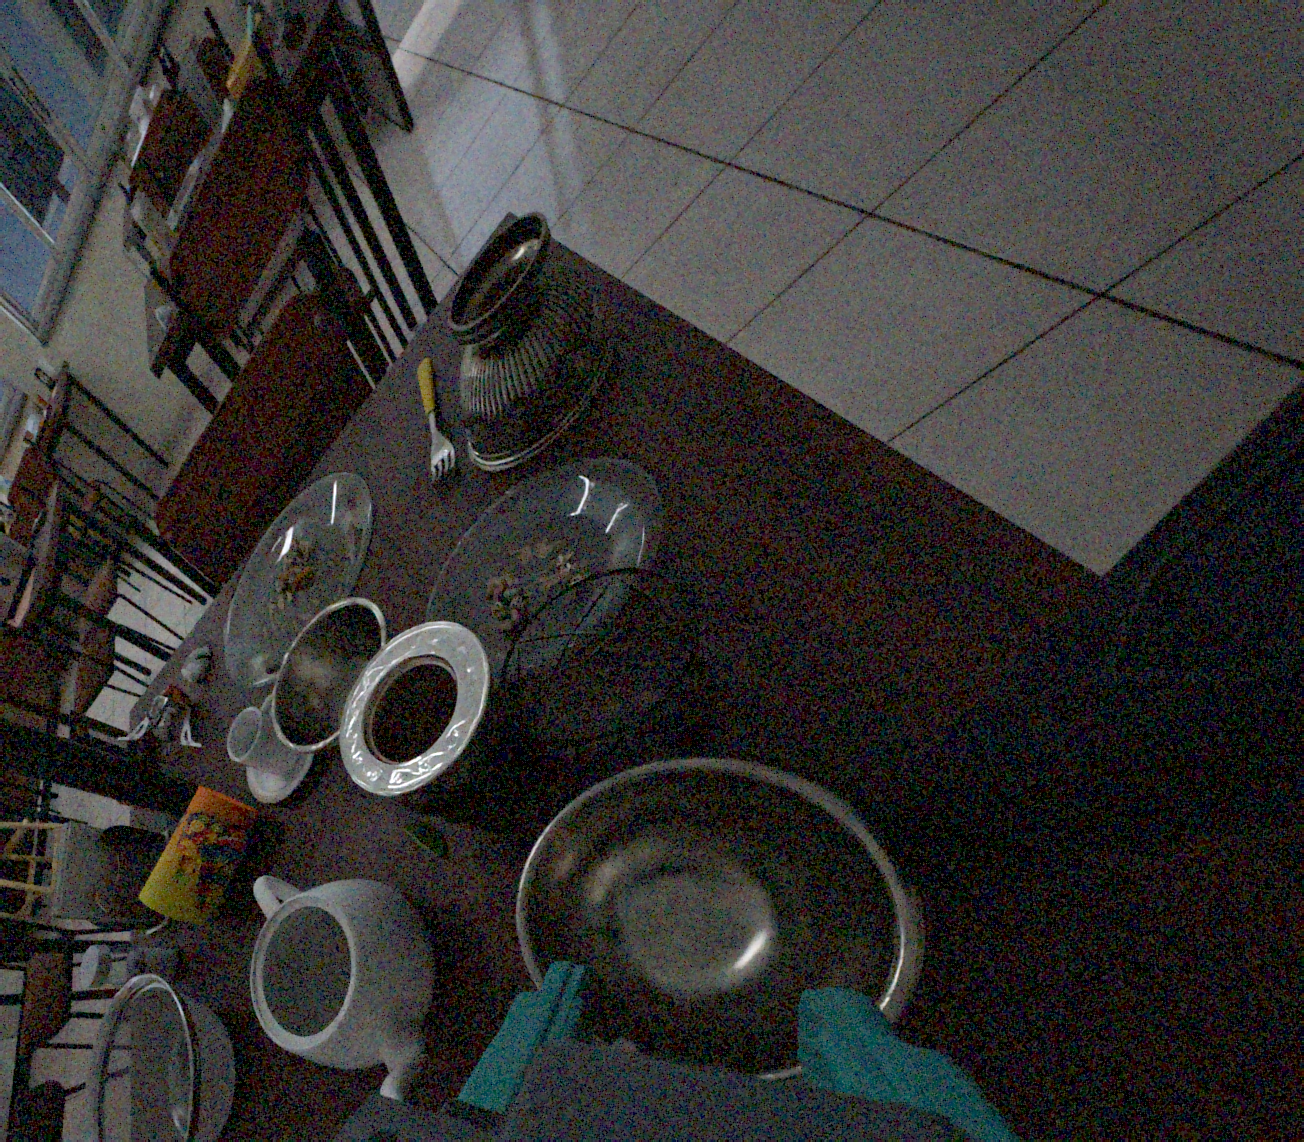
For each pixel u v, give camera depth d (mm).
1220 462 57
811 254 935
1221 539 53
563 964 127
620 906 214
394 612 395
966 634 178
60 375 2929
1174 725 66
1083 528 638
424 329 455
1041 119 754
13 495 2710
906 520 196
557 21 1627
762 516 231
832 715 198
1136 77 695
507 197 1601
